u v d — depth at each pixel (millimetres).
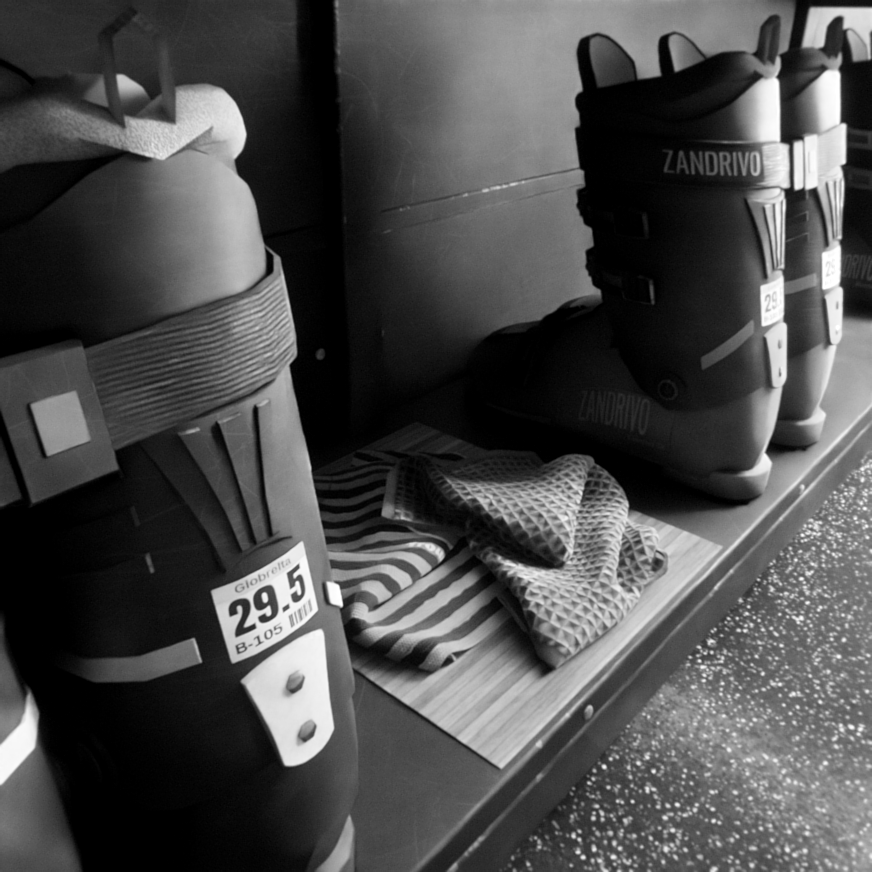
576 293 1120
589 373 755
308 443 819
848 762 694
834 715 740
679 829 635
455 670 543
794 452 821
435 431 847
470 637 566
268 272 334
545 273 1047
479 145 873
